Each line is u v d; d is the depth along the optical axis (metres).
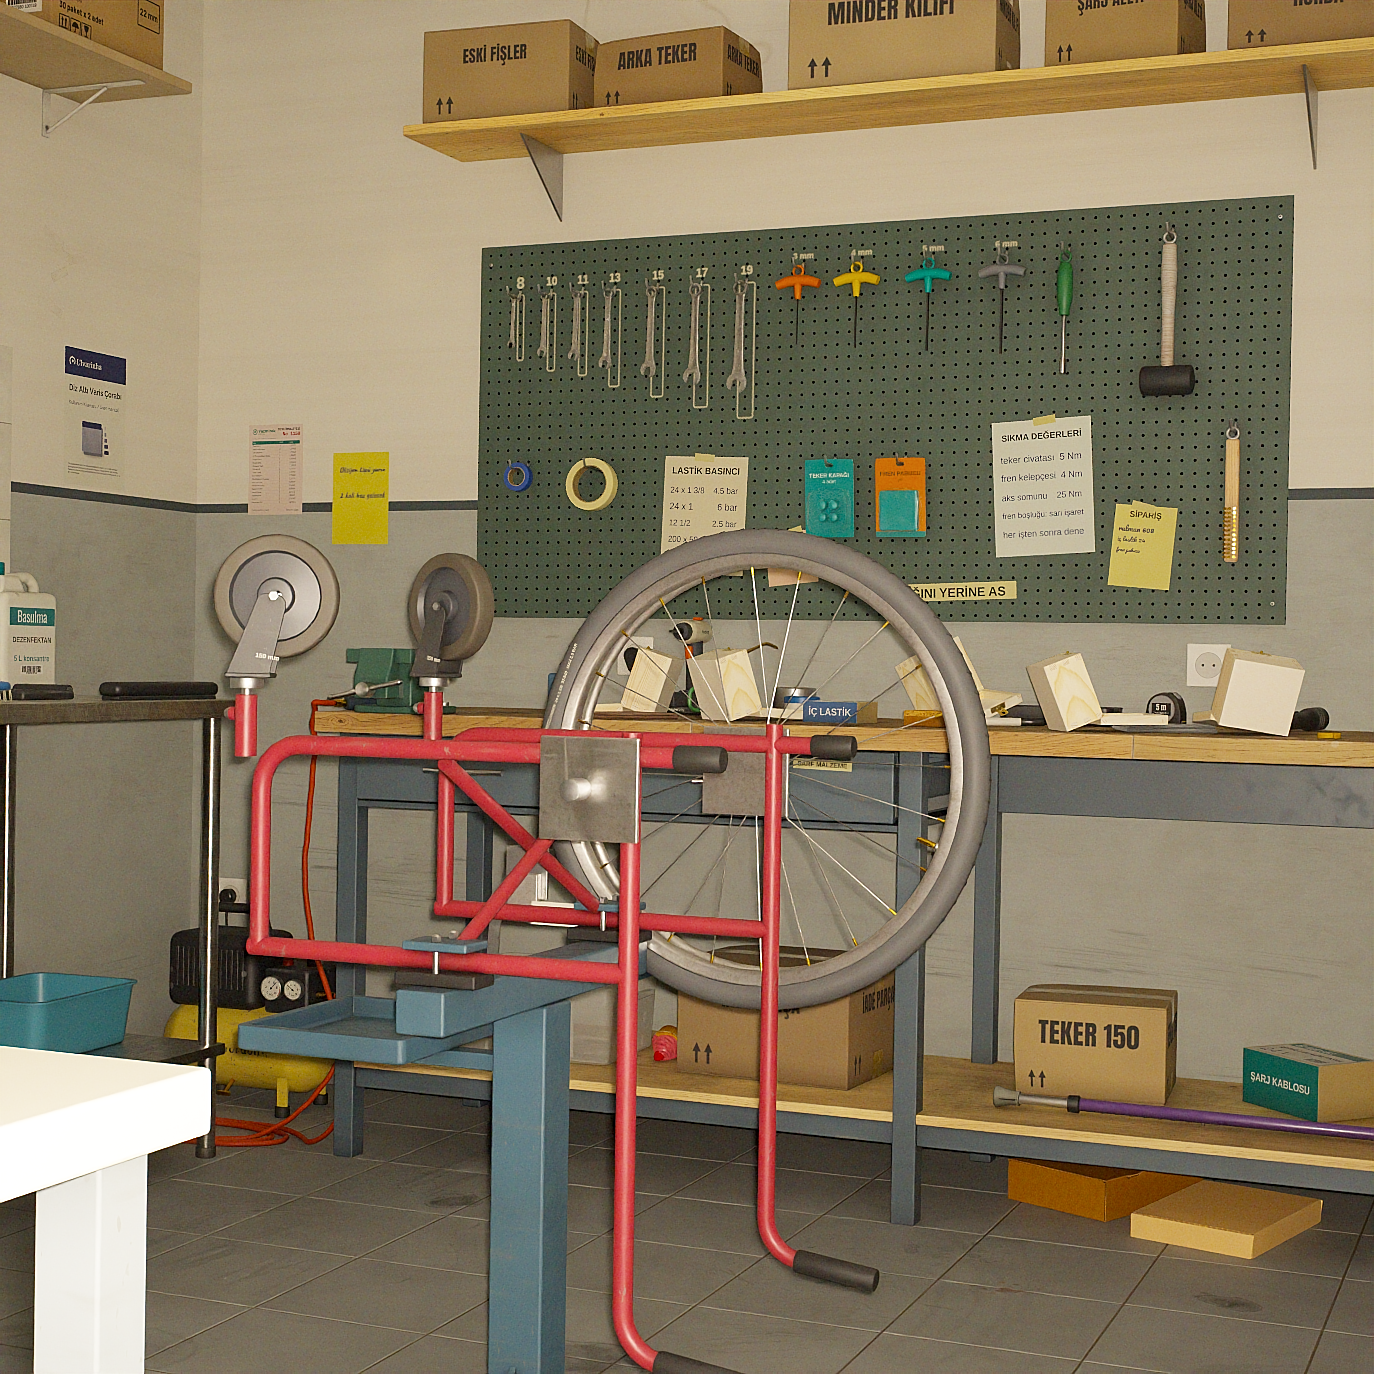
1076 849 4.280
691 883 4.600
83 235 4.683
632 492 4.623
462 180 4.807
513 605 4.735
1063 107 4.241
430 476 4.841
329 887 4.947
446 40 4.543
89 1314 0.849
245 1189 3.971
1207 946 4.182
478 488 4.767
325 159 4.944
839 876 4.471
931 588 4.367
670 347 4.588
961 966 4.371
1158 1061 3.892
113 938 4.828
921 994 3.799
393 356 4.877
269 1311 3.235
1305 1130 3.645
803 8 4.230
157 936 4.978
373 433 4.898
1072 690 3.711
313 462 4.960
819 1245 3.654
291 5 4.978
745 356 4.522
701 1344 3.114
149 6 4.461
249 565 2.435
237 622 2.430
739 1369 3.007
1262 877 4.141
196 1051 4.143
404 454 4.867
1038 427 4.281
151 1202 3.862
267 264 5.006
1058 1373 3.014
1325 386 4.093
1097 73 3.996
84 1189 0.850
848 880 4.464
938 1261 3.569
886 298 4.402
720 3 4.566
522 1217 2.512
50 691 3.916
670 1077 4.081
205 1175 4.068
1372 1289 3.450
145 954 4.938
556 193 4.680
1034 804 4.247
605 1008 4.679
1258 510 4.118
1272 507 4.108
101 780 4.778
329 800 4.946
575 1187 4.025
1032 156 4.309
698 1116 3.953
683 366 4.576
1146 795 4.163
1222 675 3.684
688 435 4.573
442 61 4.546
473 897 4.720
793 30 4.238
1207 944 4.182
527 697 4.749
